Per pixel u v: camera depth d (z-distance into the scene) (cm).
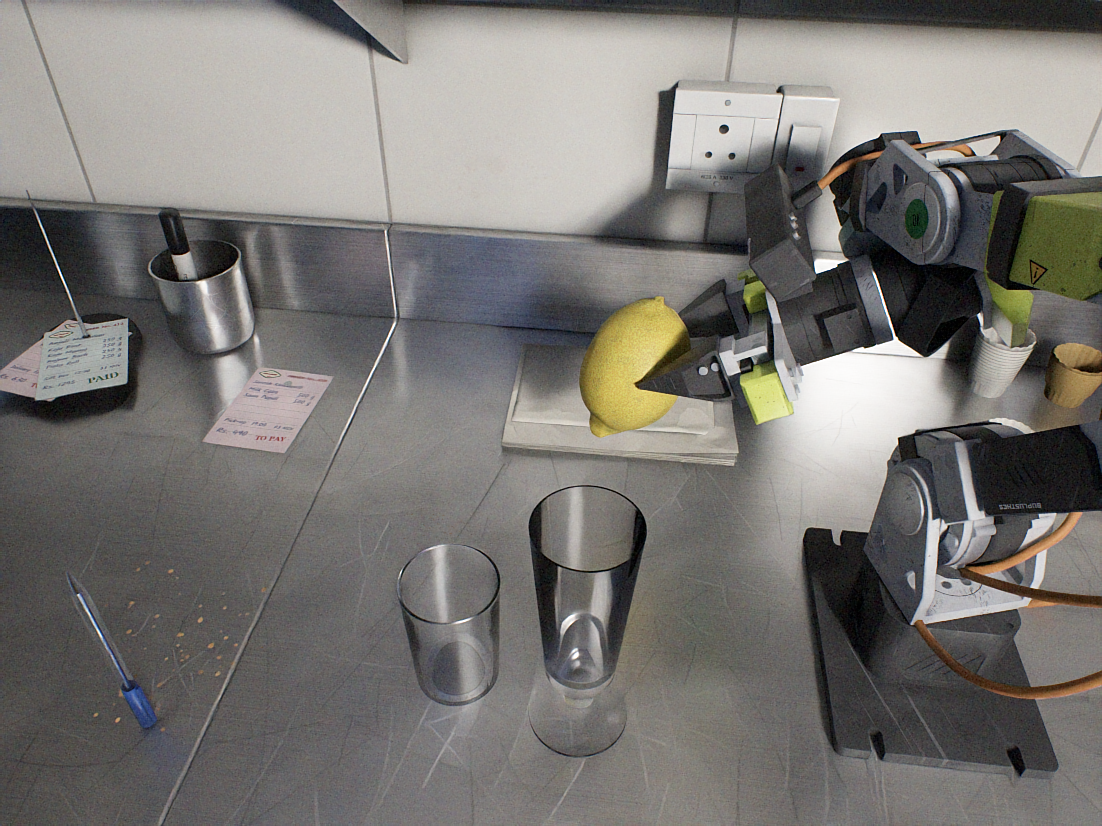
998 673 54.7
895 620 51.0
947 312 50.9
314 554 63.0
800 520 66.2
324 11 70.3
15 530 64.5
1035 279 38.0
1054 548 64.3
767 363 50.5
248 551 63.1
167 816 48.1
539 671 55.5
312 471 69.8
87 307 88.4
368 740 51.7
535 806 48.7
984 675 52.8
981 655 51.5
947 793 49.6
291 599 59.8
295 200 81.7
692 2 66.7
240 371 80.2
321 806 48.5
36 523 65.0
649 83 71.0
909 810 48.8
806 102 67.0
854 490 68.9
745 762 50.9
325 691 54.2
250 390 77.9
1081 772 50.6
